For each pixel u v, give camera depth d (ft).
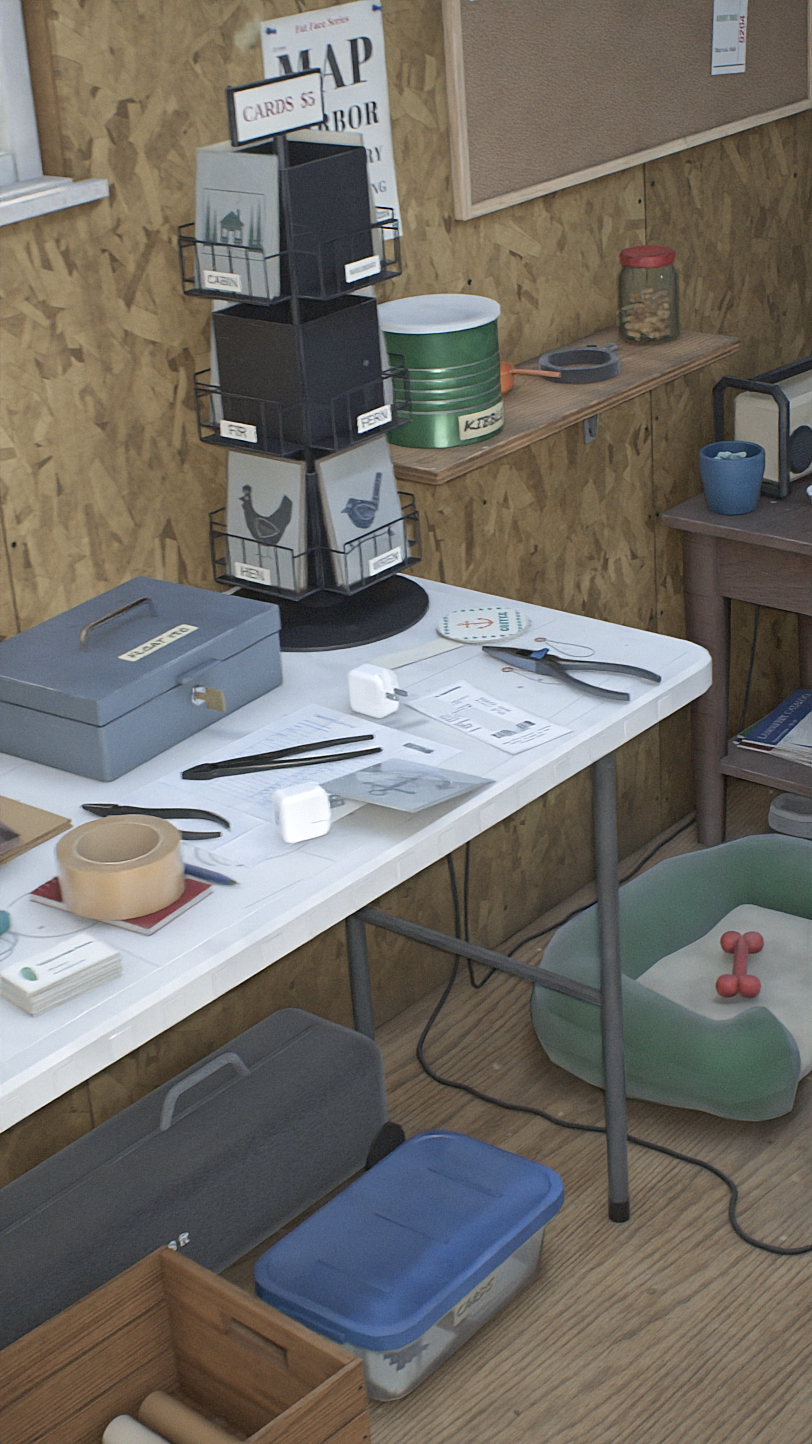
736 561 11.081
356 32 8.876
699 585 11.217
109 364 8.273
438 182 9.457
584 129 10.078
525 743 7.414
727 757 11.659
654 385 9.840
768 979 10.167
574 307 10.378
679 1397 8.052
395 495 8.391
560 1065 9.843
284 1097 8.891
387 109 9.105
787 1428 7.868
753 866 10.757
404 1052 10.241
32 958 6.198
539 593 10.658
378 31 8.969
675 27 10.438
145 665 7.465
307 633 8.343
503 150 9.676
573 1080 9.941
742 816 12.117
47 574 8.266
